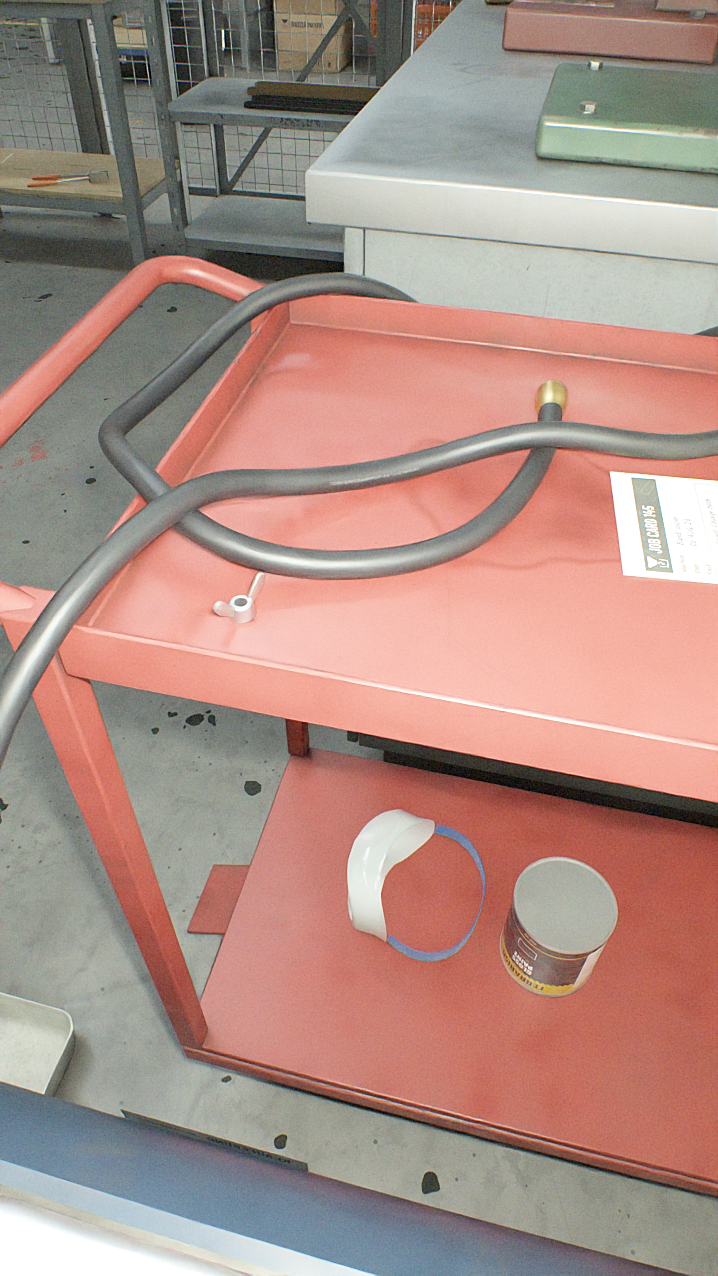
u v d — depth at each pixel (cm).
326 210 72.7
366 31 247.9
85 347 58.9
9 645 156.2
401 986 93.4
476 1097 85.4
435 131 79.0
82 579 42.0
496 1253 55.6
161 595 48.4
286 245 259.5
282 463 57.7
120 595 48.4
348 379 65.7
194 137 380.9
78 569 42.4
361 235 74.9
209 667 42.1
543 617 47.2
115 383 223.7
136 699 147.2
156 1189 55.5
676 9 100.7
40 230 301.0
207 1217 53.8
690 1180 81.1
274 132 386.3
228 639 46.0
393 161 72.4
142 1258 18.9
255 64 484.2
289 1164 67.3
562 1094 85.5
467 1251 55.1
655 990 93.0
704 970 94.6
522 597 48.4
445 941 97.0
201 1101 102.3
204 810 131.5
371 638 46.1
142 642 42.0
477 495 55.2
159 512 45.0
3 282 269.5
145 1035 107.8
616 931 97.9
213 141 278.8
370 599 48.2
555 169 71.3
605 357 68.1
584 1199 95.1
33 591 44.2
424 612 47.5
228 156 360.8
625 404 63.3
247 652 45.3
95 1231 19.4
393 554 48.4
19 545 176.5
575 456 58.4
